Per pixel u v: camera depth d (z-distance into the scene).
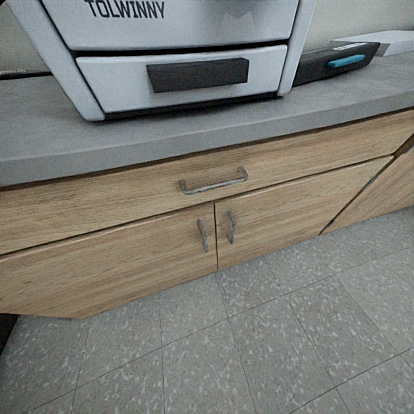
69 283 0.445
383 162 0.511
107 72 0.207
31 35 0.177
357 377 0.621
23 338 0.721
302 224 0.689
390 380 0.618
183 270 0.640
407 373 0.630
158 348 0.675
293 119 0.270
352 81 0.364
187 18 0.198
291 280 0.832
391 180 0.637
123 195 0.295
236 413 0.570
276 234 0.677
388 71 0.394
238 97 0.286
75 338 0.709
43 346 0.700
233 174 0.346
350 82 0.360
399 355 0.659
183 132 0.231
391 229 1.017
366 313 0.741
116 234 0.361
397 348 0.672
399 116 0.382
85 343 0.697
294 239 0.809
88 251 0.373
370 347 0.671
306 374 0.622
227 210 0.431
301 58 0.348
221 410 0.574
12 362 0.676
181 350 0.668
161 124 0.249
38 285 0.407
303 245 0.957
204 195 0.365
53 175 0.217
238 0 0.201
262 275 0.851
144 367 0.643
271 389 0.600
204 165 0.304
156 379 0.622
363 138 0.398
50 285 0.424
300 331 0.699
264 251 0.794
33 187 0.239
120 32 0.190
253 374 0.622
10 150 0.202
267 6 0.213
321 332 0.697
